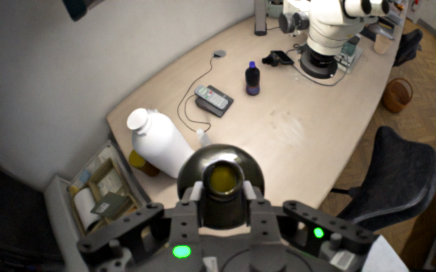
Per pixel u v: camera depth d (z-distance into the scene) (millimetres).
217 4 915
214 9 925
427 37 3080
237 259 56
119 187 618
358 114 719
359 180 1461
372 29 1089
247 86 741
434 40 3065
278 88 802
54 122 513
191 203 99
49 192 518
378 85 809
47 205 477
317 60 445
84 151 733
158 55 845
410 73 2228
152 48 792
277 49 953
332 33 328
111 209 512
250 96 782
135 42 696
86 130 698
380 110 1857
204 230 509
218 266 51
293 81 822
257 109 746
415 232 1094
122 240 57
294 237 94
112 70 678
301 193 565
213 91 755
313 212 90
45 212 429
